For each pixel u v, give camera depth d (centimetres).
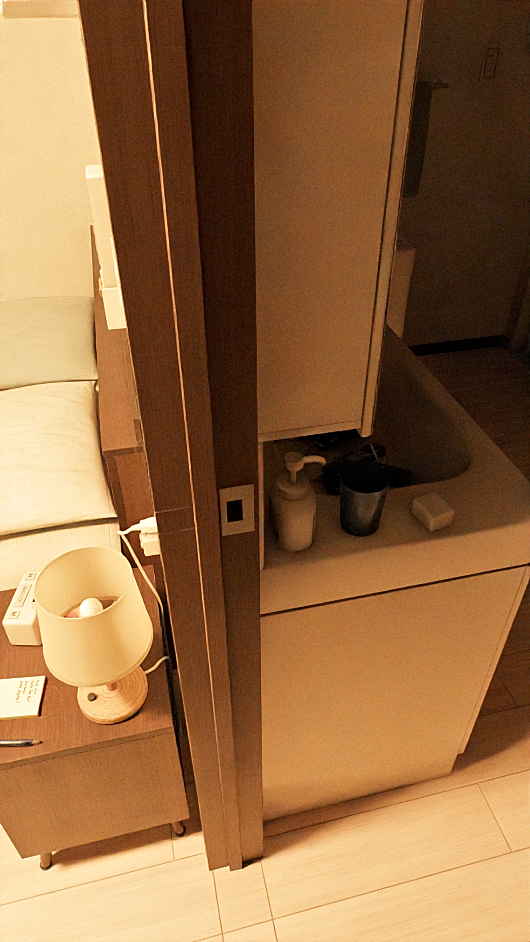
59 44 200.1
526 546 97.7
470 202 264.1
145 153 46.3
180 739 151.3
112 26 41.3
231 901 124.6
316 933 120.4
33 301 218.3
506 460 106.6
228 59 44.0
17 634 115.2
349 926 121.2
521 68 236.6
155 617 123.0
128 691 107.9
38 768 103.4
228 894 125.6
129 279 51.7
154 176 47.4
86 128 215.8
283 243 59.7
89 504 141.2
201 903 124.4
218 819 115.4
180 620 79.1
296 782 128.4
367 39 51.1
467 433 113.0
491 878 127.6
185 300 52.7
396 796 140.5
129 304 52.9
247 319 56.3
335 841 133.2
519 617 179.6
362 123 54.8
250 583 77.9
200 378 57.5
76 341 198.5
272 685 104.8
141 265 51.2
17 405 164.1
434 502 93.6
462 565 96.9
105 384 139.5
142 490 127.8
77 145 218.2
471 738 151.1
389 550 90.7
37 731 104.4
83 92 209.3
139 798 117.1
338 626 99.1
